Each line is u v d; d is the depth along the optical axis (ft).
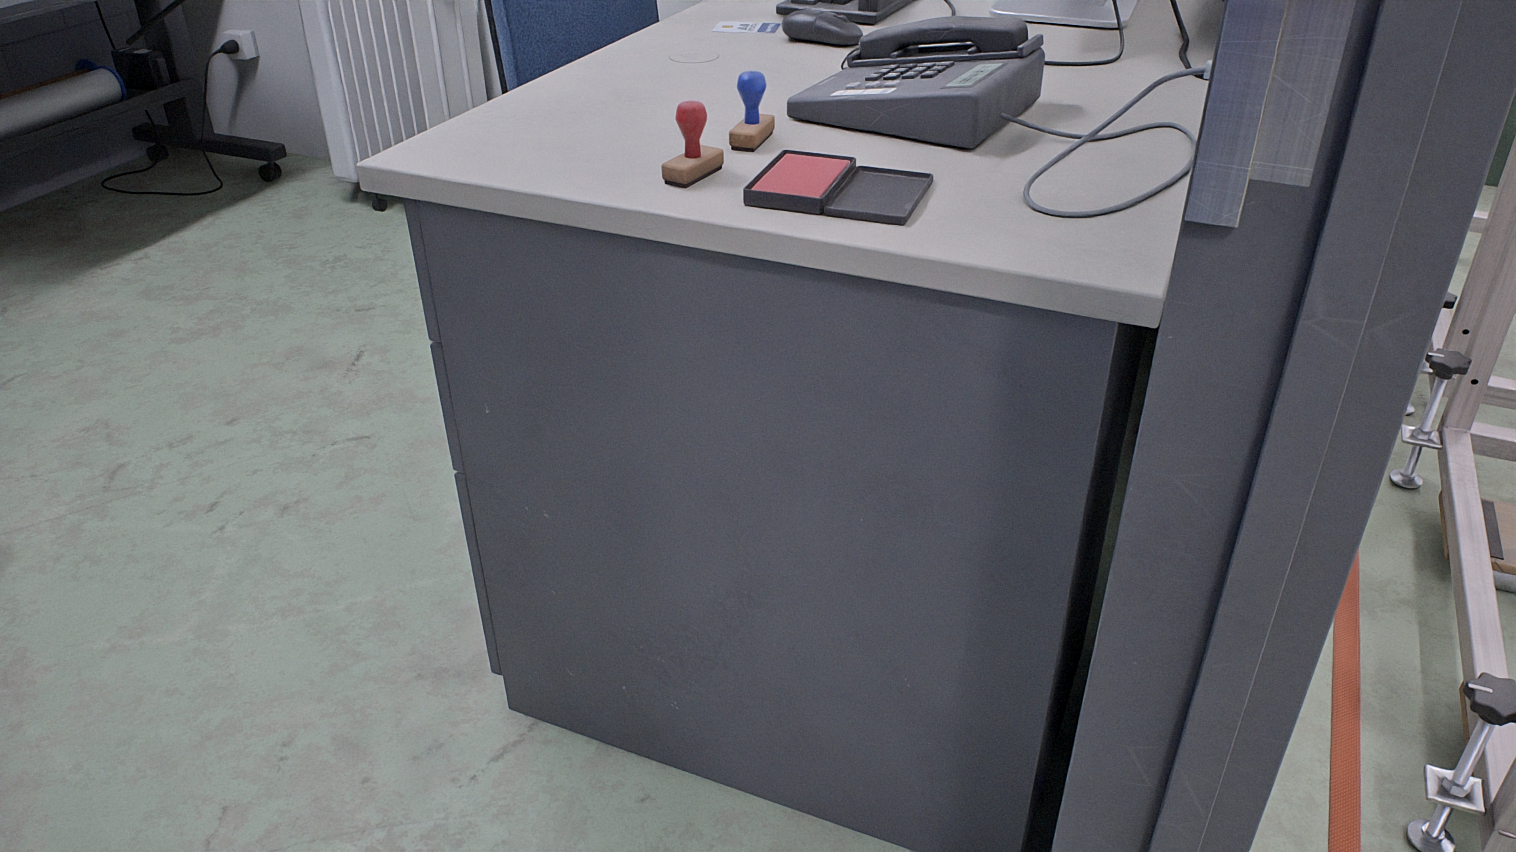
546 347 3.705
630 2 6.771
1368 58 1.459
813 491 3.551
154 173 10.559
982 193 3.290
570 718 4.701
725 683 4.186
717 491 3.717
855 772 4.142
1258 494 1.826
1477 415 6.791
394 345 7.637
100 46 10.326
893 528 3.495
